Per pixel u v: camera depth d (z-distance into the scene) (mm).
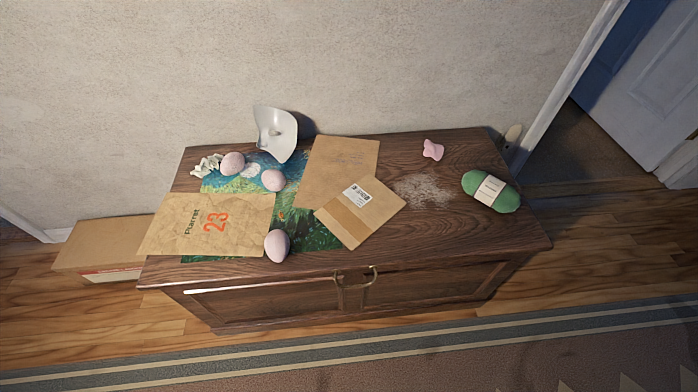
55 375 1007
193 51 765
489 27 797
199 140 987
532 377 1009
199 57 779
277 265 708
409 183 868
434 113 1003
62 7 663
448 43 820
